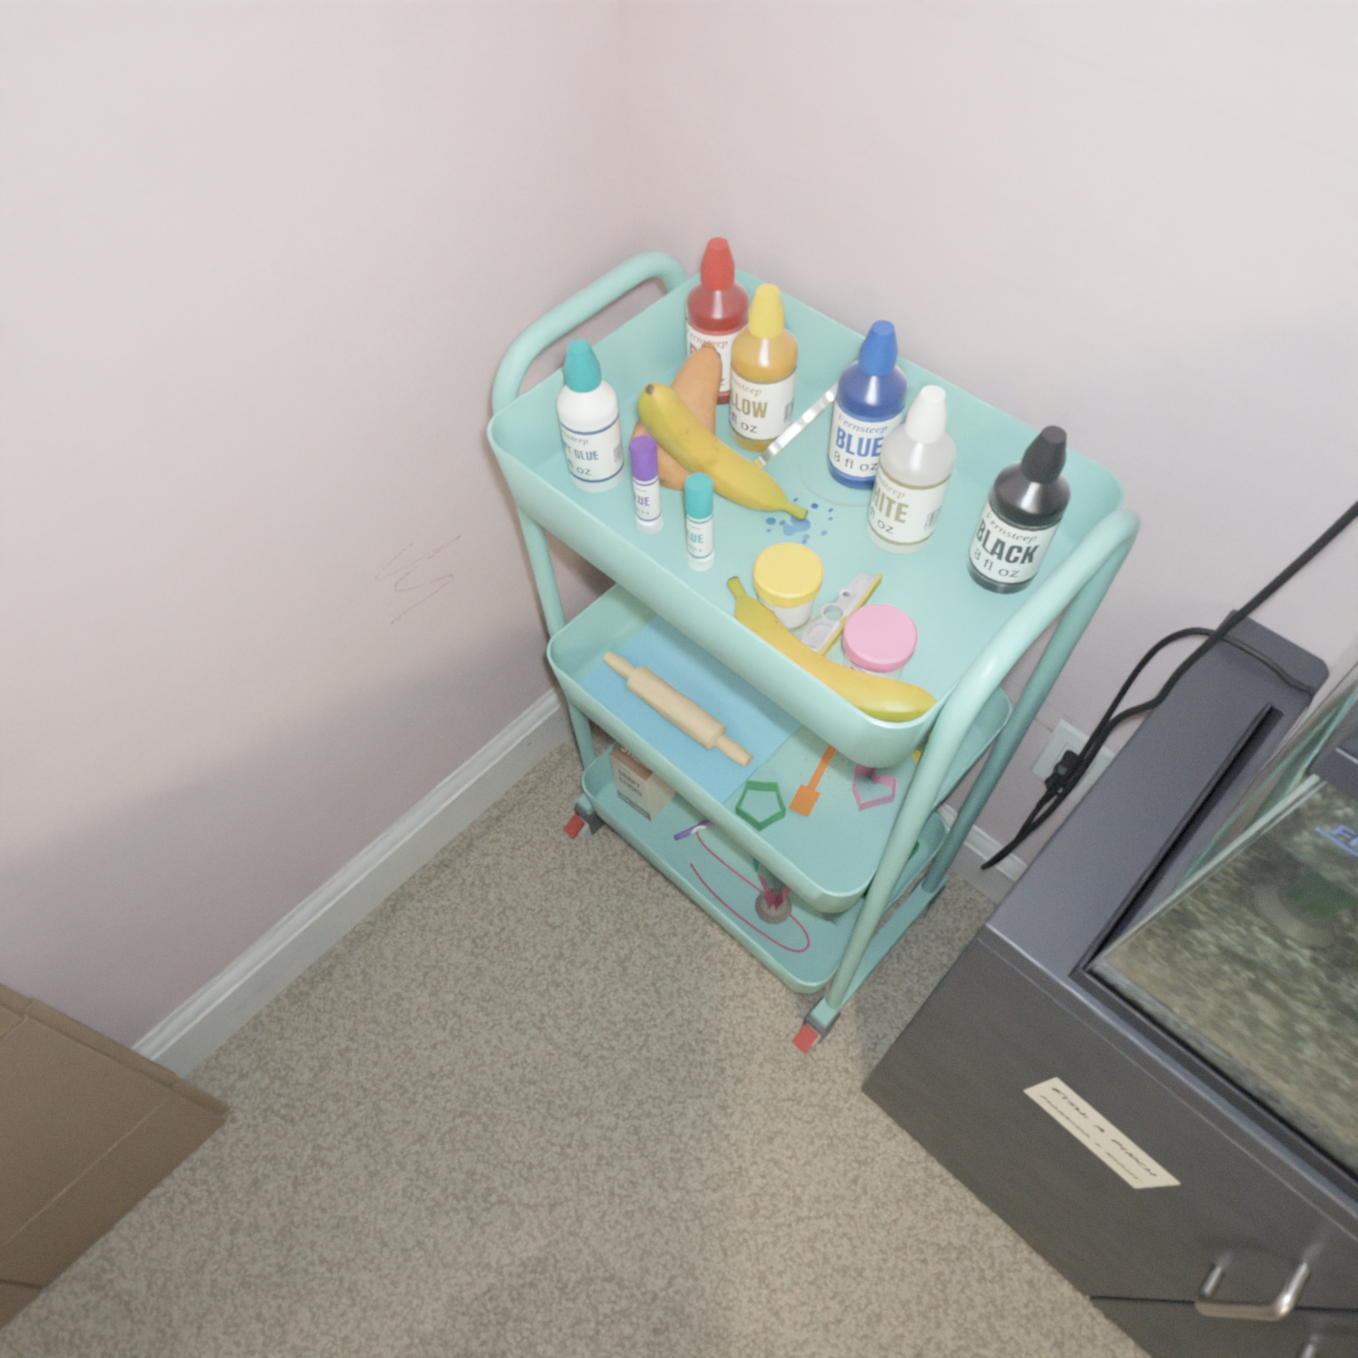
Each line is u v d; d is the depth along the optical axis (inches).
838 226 30.79
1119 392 27.52
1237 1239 25.71
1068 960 23.55
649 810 48.84
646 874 53.92
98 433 26.82
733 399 30.05
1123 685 32.26
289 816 43.58
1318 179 20.78
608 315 39.82
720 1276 43.65
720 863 48.77
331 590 37.18
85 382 25.75
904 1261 43.76
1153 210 23.62
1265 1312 23.87
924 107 26.10
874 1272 43.57
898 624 25.04
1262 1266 25.70
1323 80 19.61
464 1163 46.40
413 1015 50.17
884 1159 45.99
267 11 23.80
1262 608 28.83
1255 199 21.88
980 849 50.01
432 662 44.84
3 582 27.29
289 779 42.03
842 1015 49.58
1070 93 23.22
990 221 26.91
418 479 37.17
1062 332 27.57
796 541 29.33
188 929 42.91
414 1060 48.98
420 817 51.57
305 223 27.74
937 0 24.01
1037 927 24.01
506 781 56.19
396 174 28.97
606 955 51.56
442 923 52.75
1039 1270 43.44
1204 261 23.55
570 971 51.16
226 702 36.50
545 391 29.60
